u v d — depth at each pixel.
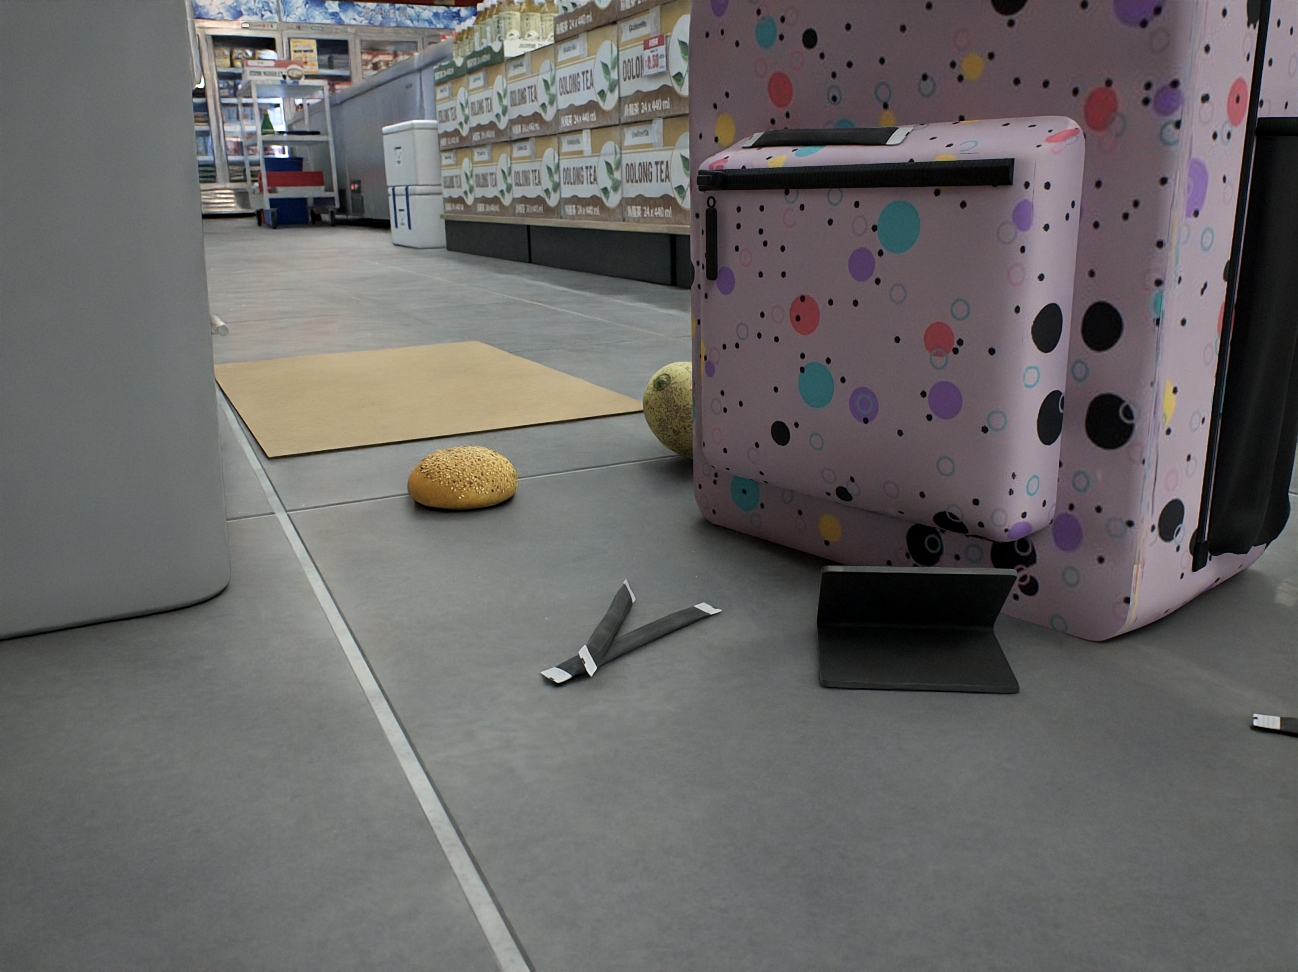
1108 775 0.387
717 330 0.593
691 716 0.437
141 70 0.485
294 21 10.149
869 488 0.535
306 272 2.953
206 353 0.545
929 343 0.488
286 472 0.836
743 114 0.596
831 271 0.524
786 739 0.417
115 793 0.391
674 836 0.357
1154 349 0.450
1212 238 0.451
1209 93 0.428
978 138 0.467
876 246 0.501
